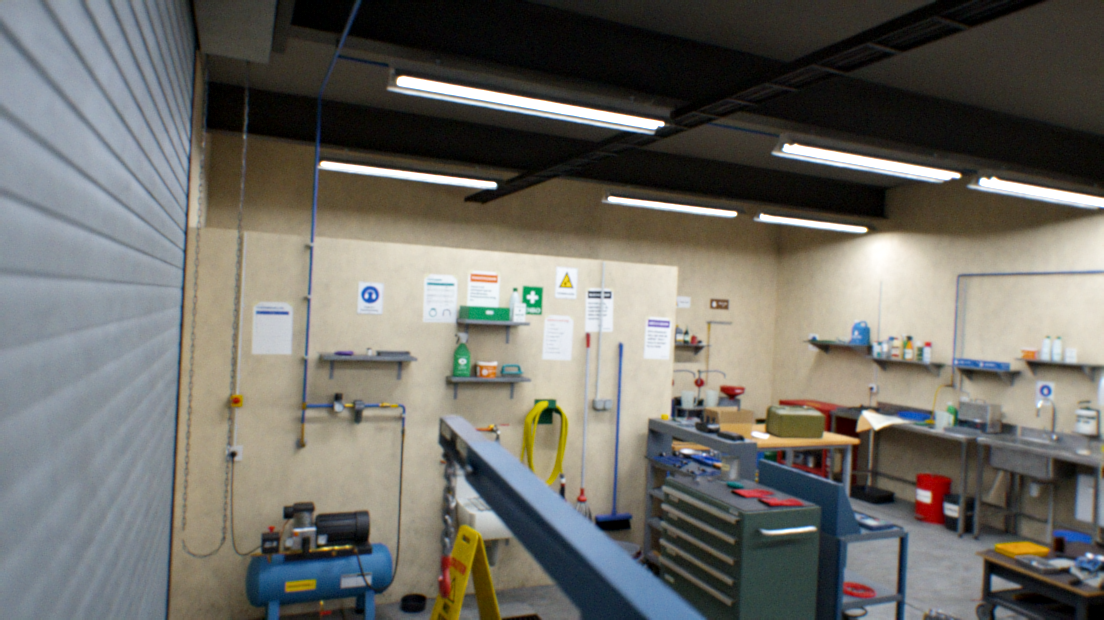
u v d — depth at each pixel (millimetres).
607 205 8673
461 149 6176
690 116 4100
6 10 688
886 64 4275
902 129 4814
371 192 7555
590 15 3784
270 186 7160
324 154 5701
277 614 3803
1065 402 6295
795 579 3459
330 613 4229
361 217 7520
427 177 6162
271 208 7168
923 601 4880
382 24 3434
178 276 2812
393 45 3387
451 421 1923
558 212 8418
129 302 1566
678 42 4059
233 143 7018
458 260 4545
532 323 4756
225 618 4050
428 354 4482
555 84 3852
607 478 5007
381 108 5823
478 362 4510
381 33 3433
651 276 5113
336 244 4246
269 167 7153
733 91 3638
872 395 8197
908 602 4849
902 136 4815
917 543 6182
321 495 4244
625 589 1023
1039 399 6496
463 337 4483
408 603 4282
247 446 4076
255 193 7106
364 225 7534
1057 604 4362
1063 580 4118
